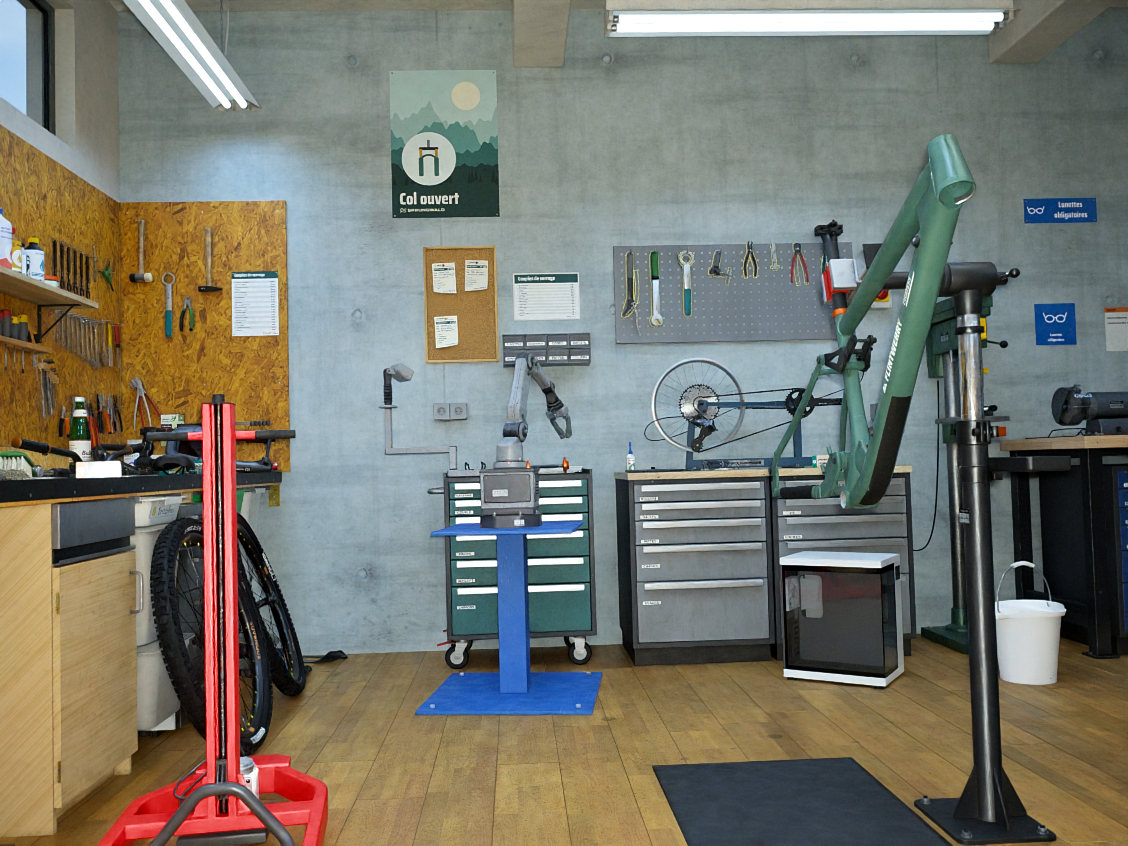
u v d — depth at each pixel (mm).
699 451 4215
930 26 3717
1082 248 4663
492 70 4562
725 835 2160
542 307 4528
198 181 4482
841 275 2205
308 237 4495
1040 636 3484
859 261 2182
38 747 2290
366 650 4434
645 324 4535
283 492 4445
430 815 2346
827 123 4629
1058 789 2410
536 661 4145
